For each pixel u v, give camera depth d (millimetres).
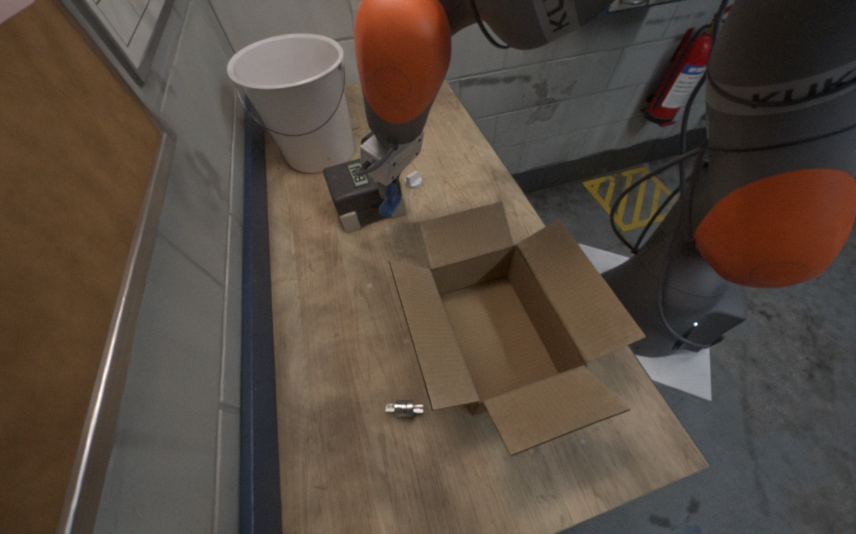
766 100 326
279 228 820
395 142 503
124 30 467
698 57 1452
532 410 439
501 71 1378
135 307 328
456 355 496
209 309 497
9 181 251
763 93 324
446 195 870
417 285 543
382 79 401
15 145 263
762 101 329
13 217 246
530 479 511
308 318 678
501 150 1737
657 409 563
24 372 225
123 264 338
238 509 433
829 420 1328
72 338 265
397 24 349
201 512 368
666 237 598
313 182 913
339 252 772
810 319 1573
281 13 1002
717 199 420
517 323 654
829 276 1702
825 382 1410
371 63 387
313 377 609
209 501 384
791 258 394
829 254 385
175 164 517
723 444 1291
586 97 1627
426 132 1030
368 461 531
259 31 1021
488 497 500
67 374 253
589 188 2112
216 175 656
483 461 527
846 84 295
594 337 498
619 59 1508
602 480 508
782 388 1401
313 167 913
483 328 650
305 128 804
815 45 277
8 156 255
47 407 233
